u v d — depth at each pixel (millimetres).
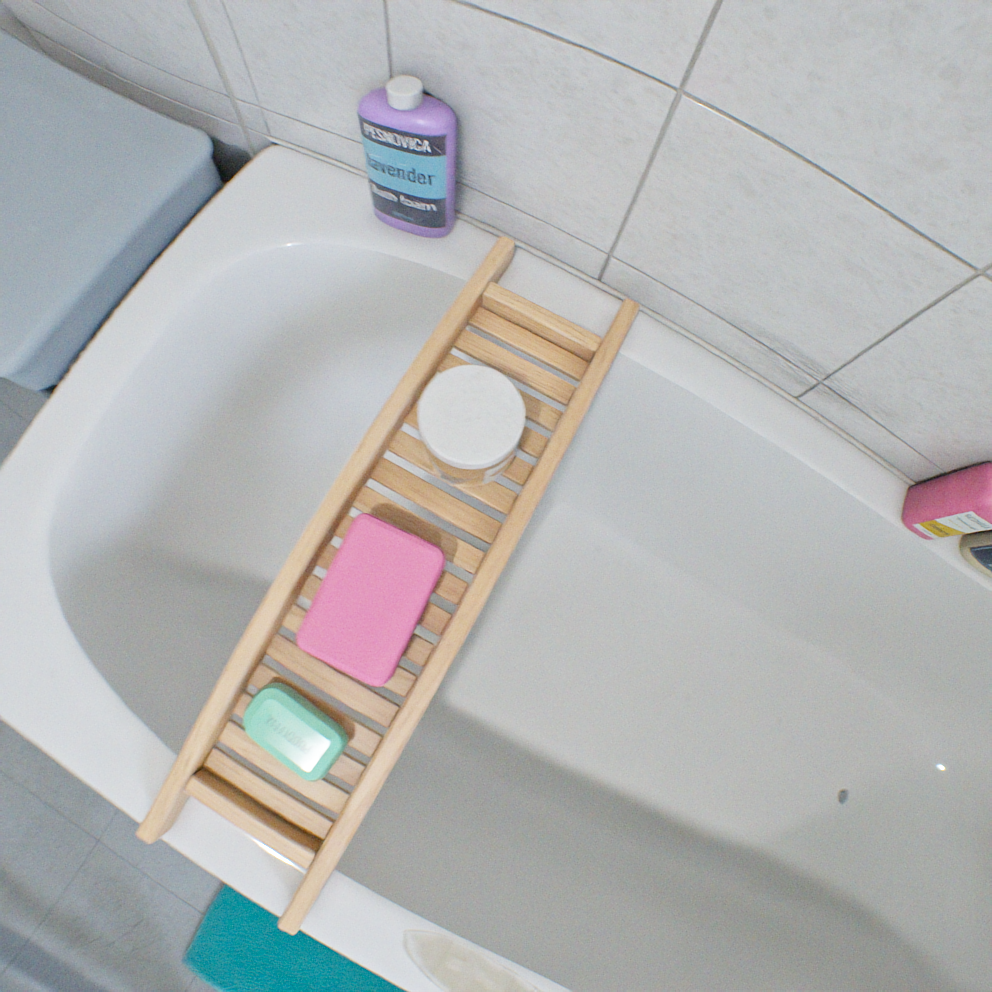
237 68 483
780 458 541
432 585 410
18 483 450
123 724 405
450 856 525
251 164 566
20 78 517
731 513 703
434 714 819
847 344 425
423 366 476
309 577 443
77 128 505
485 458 401
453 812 645
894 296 352
